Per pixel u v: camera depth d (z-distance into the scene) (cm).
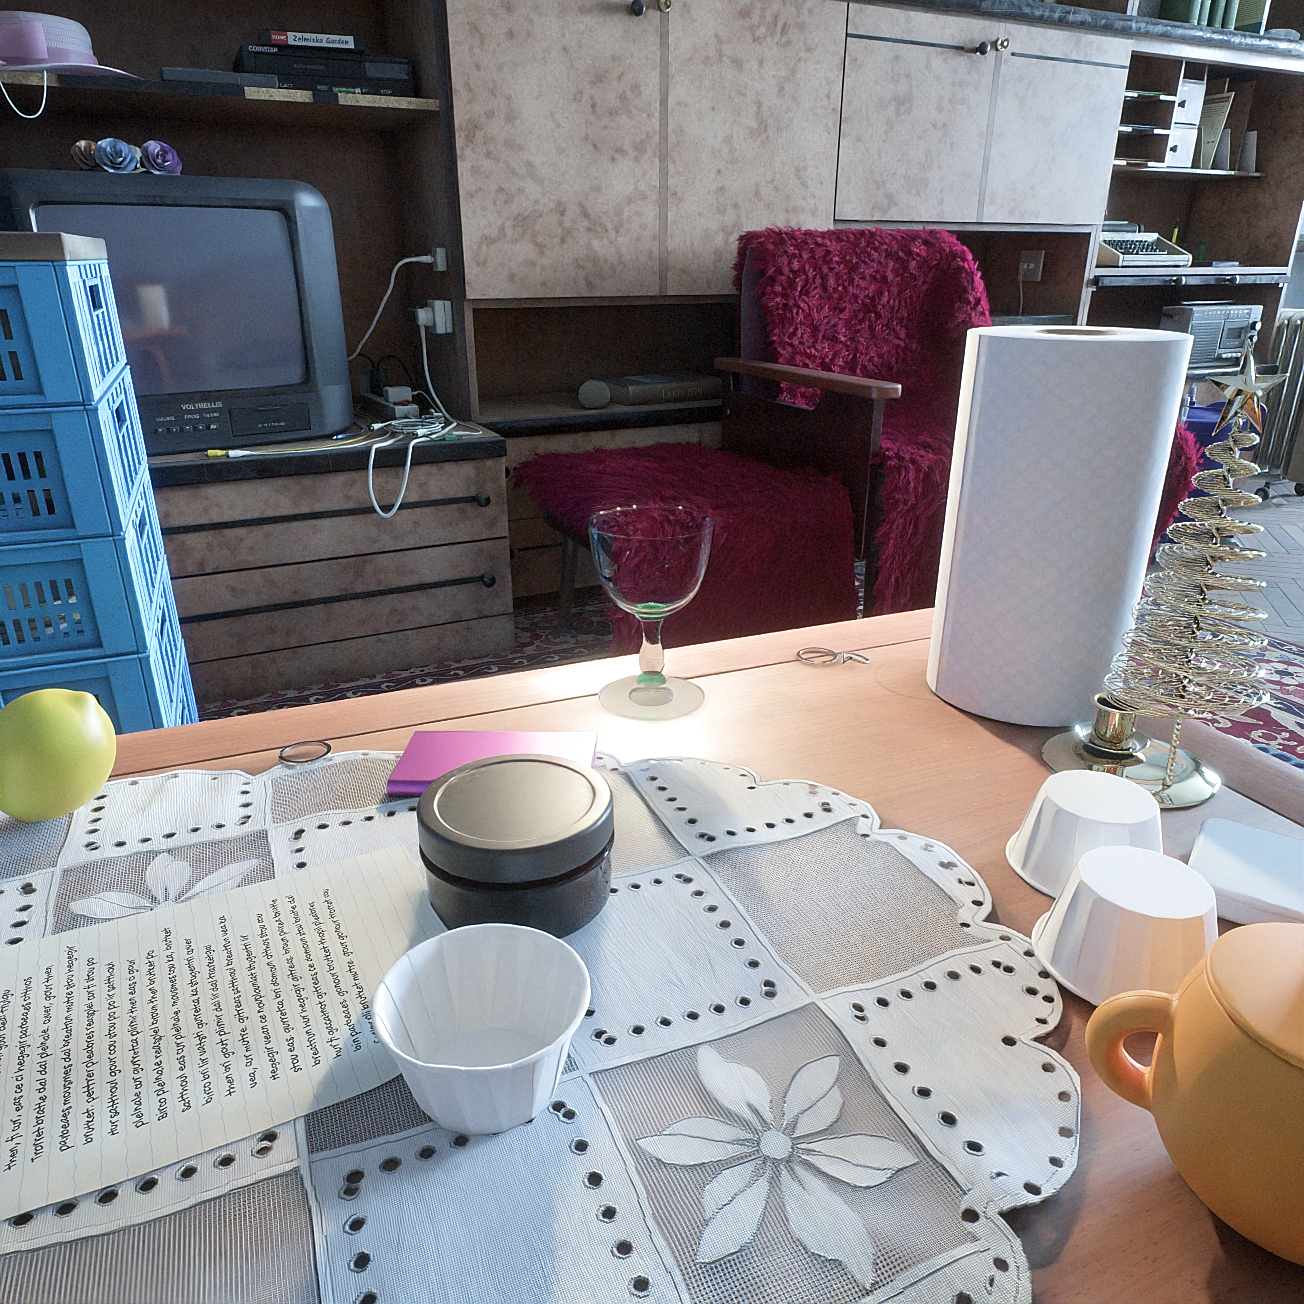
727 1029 37.1
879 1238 29.1
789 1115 33.2
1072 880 40.0
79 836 49.1
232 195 167.0
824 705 64.4
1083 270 272.0
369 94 189.6
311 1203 30.3
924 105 229.1
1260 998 27.8
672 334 263.6
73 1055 35.7
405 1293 27.5
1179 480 204.4
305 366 183.5
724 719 62.5
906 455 179.8
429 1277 27.9
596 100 195.9
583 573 231.6
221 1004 38.2
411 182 211.6
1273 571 262.8
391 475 183.7
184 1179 31.0
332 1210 30.1
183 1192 30.6
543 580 227.6
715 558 174.9
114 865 47.5
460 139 187.2
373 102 180.6
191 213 164.7
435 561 193.4
